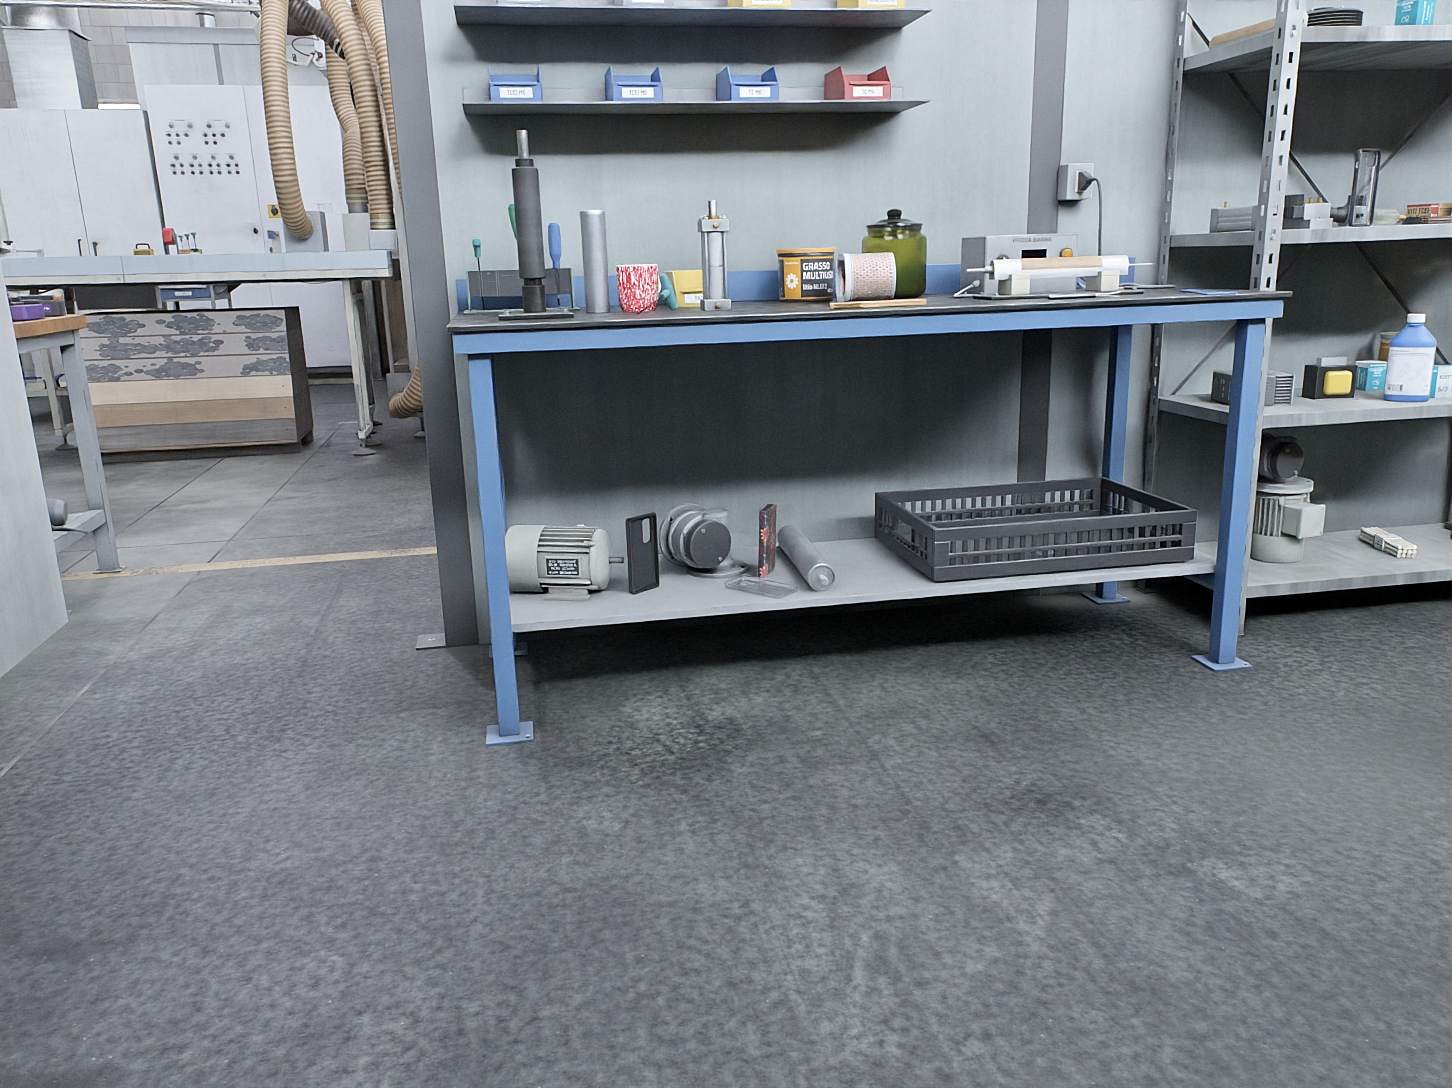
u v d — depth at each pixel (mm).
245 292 8686
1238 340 2343
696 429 2748
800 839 1812
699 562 2451
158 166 8376
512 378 2637
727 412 2752
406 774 2085
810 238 2689
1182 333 2928
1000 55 2671
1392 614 2807
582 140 2541
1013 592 3016
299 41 9159
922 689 2412
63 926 1643
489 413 2067
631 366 2682
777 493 2826
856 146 2658
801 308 2259
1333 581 2702
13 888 1749
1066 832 1813
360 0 5303
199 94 8315
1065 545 2430
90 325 5406
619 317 2122
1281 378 2684
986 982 1451
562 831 1860
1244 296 2260
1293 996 1413
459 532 2699
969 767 2046
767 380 2752
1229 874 1683
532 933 1583
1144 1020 1375
